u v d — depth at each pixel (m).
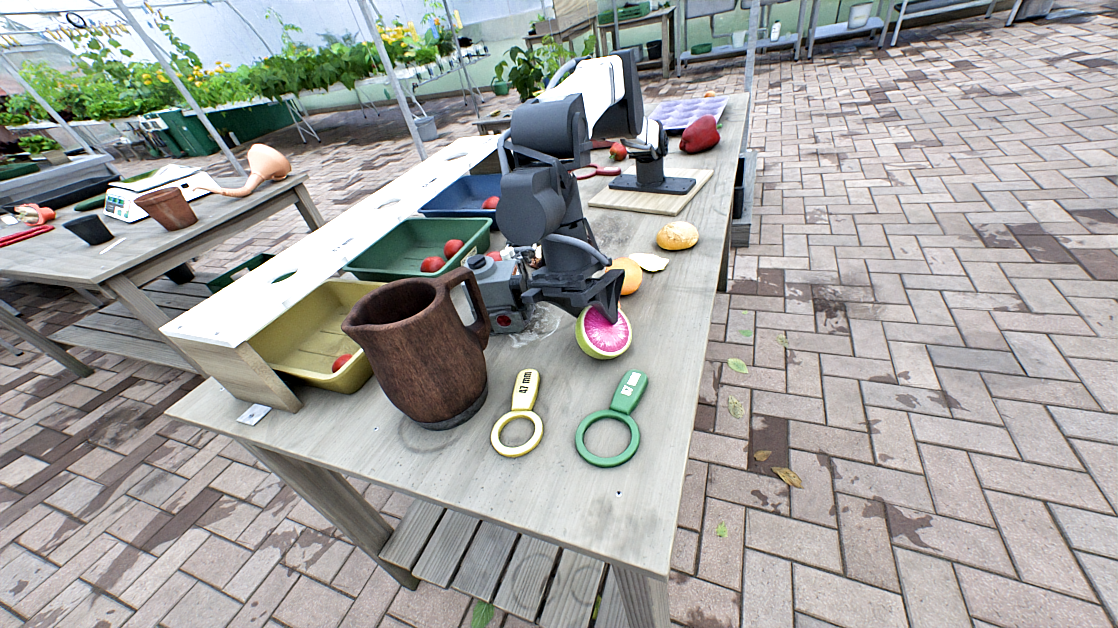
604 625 0.826
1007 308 1.554
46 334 2.881
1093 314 1.471
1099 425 1.190
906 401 1.335
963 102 3.070
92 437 1.953
